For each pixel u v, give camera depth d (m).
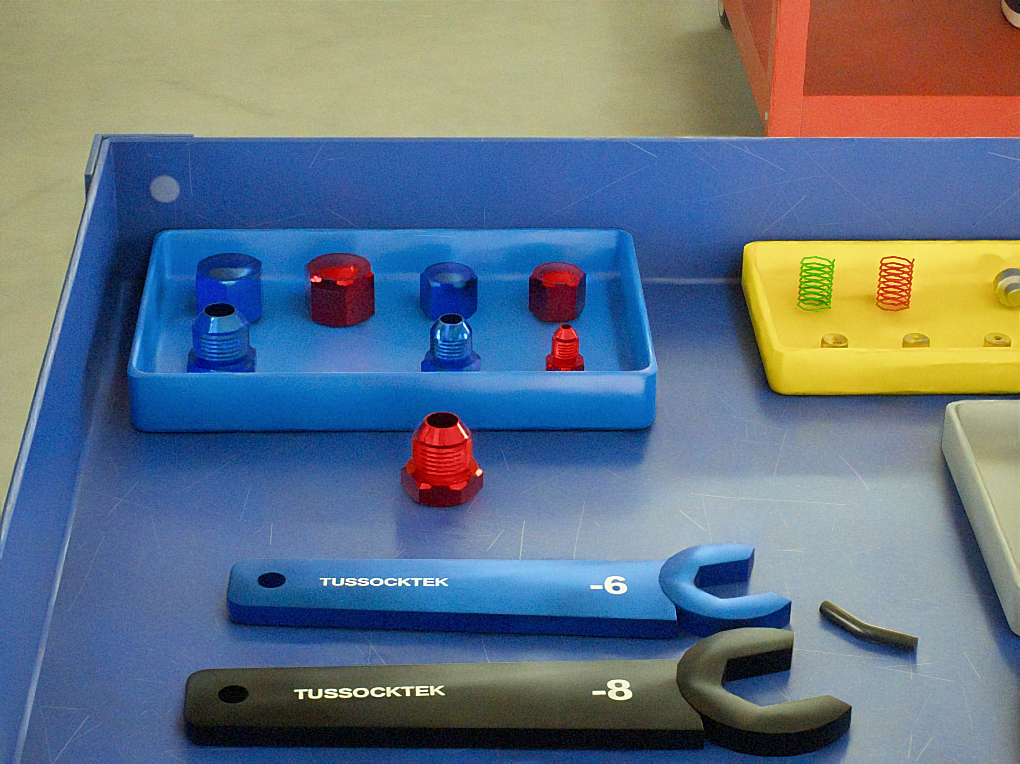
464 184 0.872
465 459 0.752
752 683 0.677
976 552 0.737
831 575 0.725
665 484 0.769
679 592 0.701
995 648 0.693
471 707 0.652
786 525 0.749
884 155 0.873
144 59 3.253
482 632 0.696
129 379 0.782
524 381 0.785
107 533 0.738
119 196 0.869
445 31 3.363
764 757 0.648
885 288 0.870
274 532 0.740
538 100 3.152
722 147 0.869
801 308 0.864
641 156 0.869
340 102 3.134
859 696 0.672
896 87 2.870
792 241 0.884
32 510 0.677
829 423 0.804
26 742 0.648
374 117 3.093
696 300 0.881
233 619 0.697
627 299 0.865
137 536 0.737
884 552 0.736
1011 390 0.821
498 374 0.784
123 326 0.856
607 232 0.880
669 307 0.876
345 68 3.237
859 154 0.873
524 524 0.747
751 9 3.092
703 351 0.847
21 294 2.645
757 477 0.773
